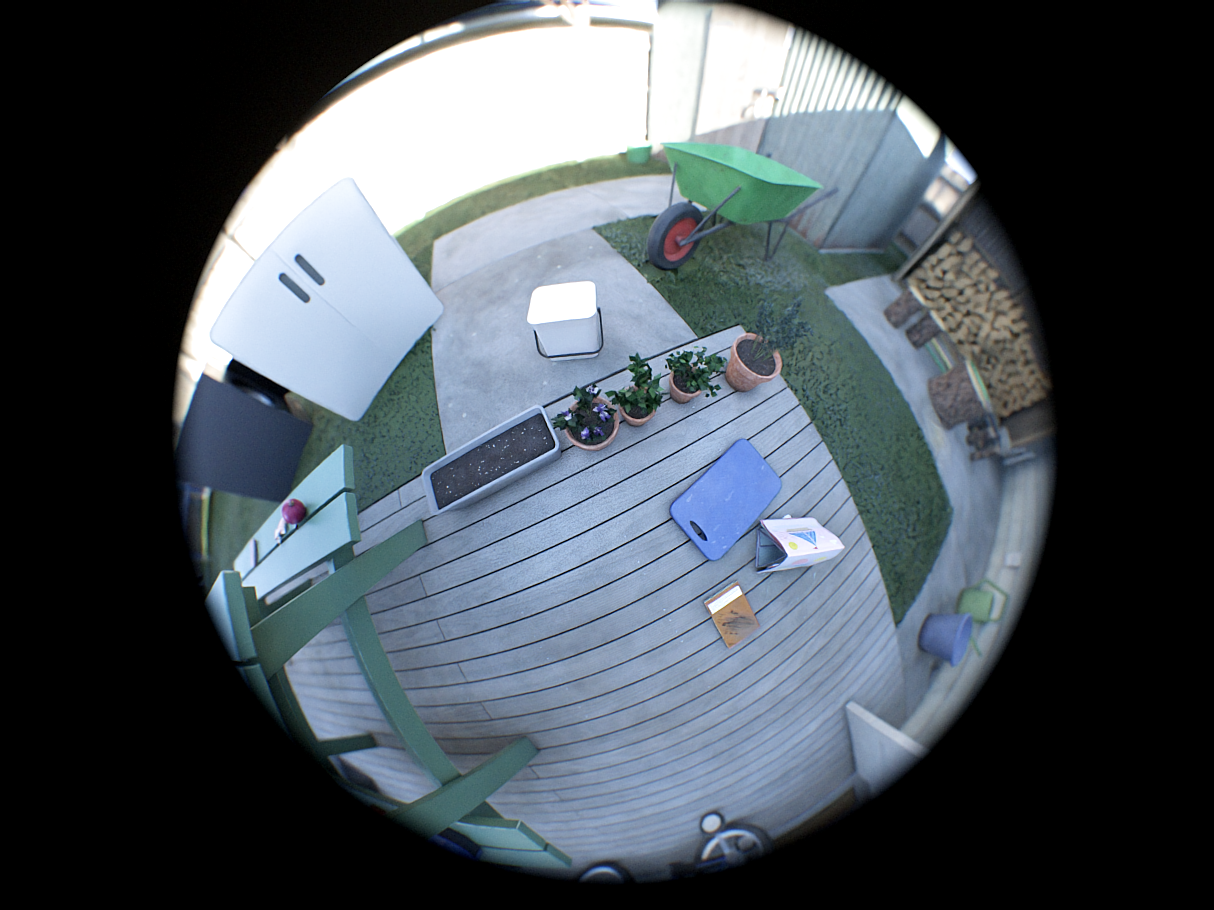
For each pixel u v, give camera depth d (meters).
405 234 1.654
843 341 0.999
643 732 0.495
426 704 0.485
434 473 0.684
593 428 0.641
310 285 0.396
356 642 0.276
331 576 0.297
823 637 0.567
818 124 0.568
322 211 0.277
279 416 0.635
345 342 0.657
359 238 0.475
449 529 0.744
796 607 0.625
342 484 0.367
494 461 0.691
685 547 0.723
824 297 1.108
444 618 0.634
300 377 0.508
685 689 0.556
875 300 1.173
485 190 1.829
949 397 0.731
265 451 0.562
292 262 0.283
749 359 0.767
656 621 0.648
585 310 0.718
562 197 1.550
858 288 1.200
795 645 0.574
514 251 1.251
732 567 0.694
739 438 0.833
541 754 0.447
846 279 1.208
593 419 0.736
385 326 0.813
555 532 0.746
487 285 1.144
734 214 0.769
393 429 0.875
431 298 0.964
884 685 0.401
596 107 1.461
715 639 0.615
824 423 0.835
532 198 1.590
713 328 0.976
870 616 0.559
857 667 0.483
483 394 0.911
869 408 0.865
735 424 0.851
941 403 0.802
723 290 1.077
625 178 1.713
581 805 0.328
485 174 1.805
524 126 1.436
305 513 0.334
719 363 0.709
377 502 0.768
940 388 0.804
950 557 0.551
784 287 1.120
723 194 0.712
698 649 0.606
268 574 0.254
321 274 0.416
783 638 0.590
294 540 0.310
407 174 1.269
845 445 0.800
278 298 0.296
